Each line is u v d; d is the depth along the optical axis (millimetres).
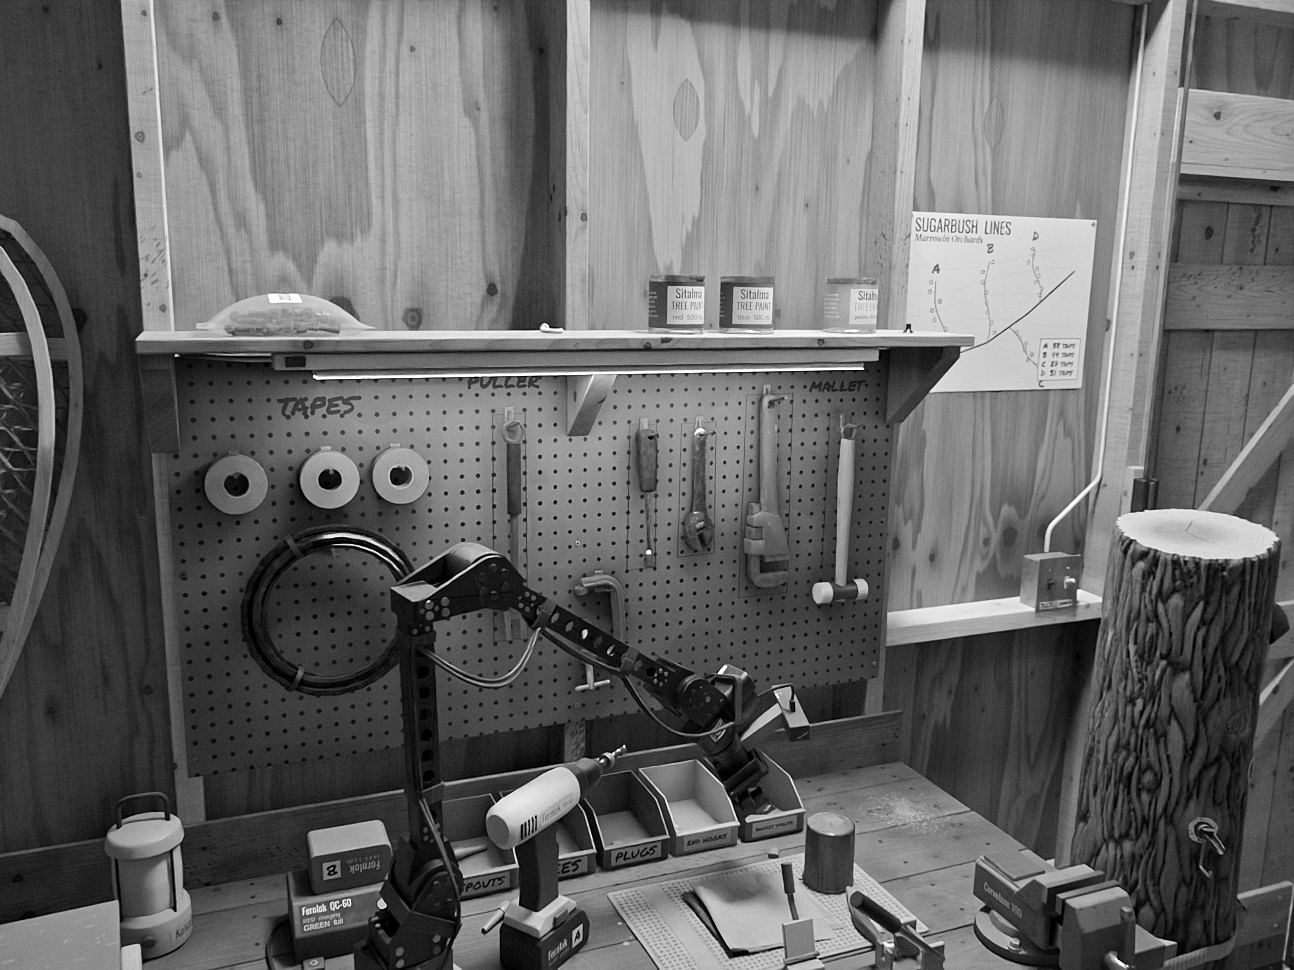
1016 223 2093
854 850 1636
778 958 1465
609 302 1807
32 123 1450
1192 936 1639
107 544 1580
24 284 1428
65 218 1485
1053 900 1419
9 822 1598
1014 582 2258
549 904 1438
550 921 1421
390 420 1609
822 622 1974
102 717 1621
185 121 1519
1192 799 1599
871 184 1945
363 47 1590
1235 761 1592
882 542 1993
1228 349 2388
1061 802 2420
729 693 1564
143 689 1636
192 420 1505
